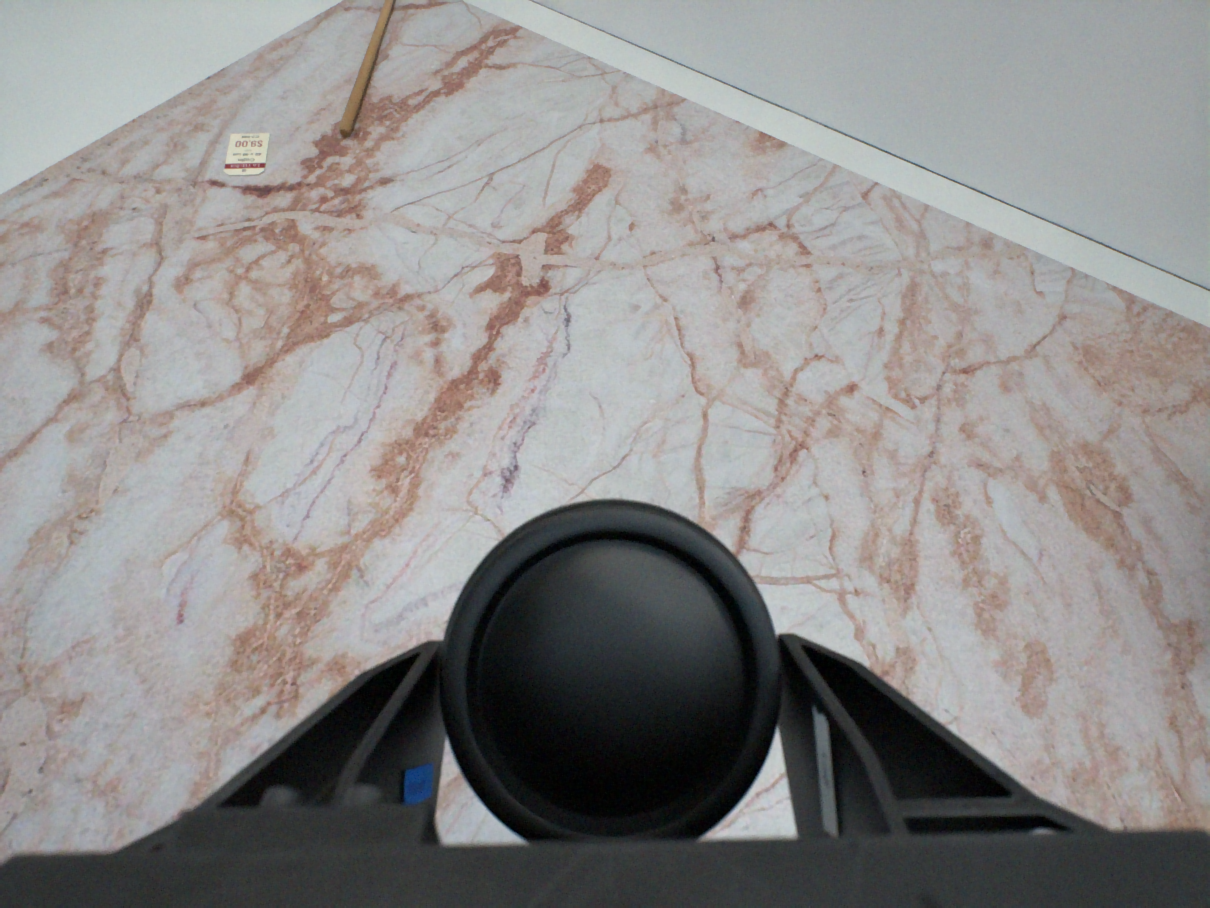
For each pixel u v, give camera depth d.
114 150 0.562
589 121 0.644
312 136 0.594
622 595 0.108
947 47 0.571
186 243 0.517
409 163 0.588
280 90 0.623
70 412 0.434
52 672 0.356
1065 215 0.624
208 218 0.532
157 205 0.534
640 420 0.473
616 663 0.105
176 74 0.624
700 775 0.106
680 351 0.509
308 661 0.371
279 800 0.057
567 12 0.737
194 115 0.594
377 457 0.439
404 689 0.100
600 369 0.493
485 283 0.525
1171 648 0.423
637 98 0.670
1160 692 0.408
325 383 0.464
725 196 0.606
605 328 0.513
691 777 0.105
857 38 0.603
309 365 0.470
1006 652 0.412
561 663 0.105
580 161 0.612
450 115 0.628
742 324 0.529
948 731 0.094
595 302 0.526
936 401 0.508
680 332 0.519
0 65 0.607
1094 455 0.496
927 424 0.496
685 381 0.495
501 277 0.530
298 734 0.096
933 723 0.095
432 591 0.397
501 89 0.656
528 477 0.442
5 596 0.373
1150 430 0.513
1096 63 0.526
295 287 0.505
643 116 0.656
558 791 0.104
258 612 0.382
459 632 0.105
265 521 0.409
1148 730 0.396
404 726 0.096
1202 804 0.377
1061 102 0.558
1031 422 0.506
